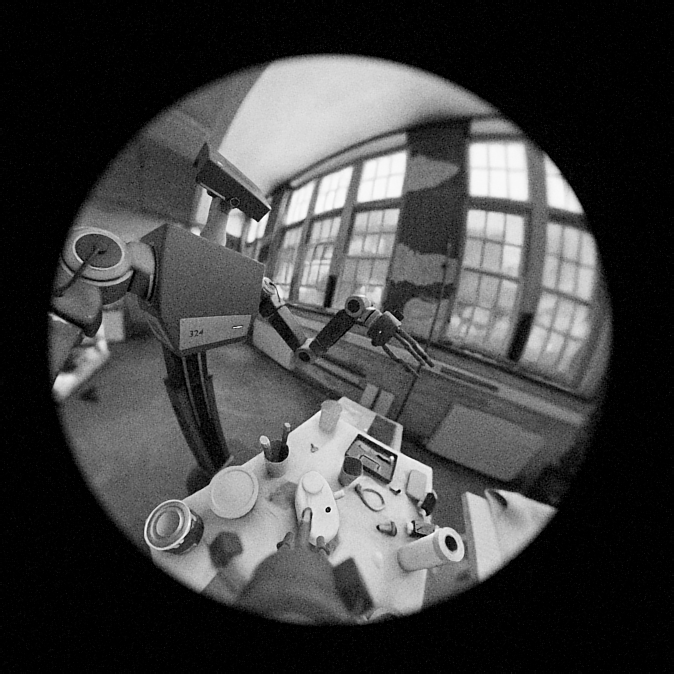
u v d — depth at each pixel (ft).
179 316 0.629
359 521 0.760
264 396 5.309
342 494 0.855
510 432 2.116
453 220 2.848
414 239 3.662
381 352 4.616
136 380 3.140
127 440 1.521
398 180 3.893
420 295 3.835
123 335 4.693
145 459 1.484
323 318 6.121
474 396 3.039
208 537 0.401
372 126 2.734
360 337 5.014
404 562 0.401
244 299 1.162
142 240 0.470
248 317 1.279
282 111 1.846
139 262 0.361
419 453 3.736
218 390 4.716
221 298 0.915
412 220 3.567
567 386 1.406
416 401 4.122
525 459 1.703
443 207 2.914
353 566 0.166
